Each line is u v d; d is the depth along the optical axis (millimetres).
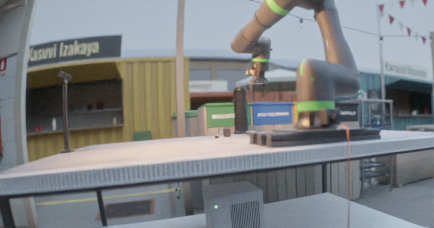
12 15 1261
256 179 2270
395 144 973
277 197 2385
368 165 3186
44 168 505
